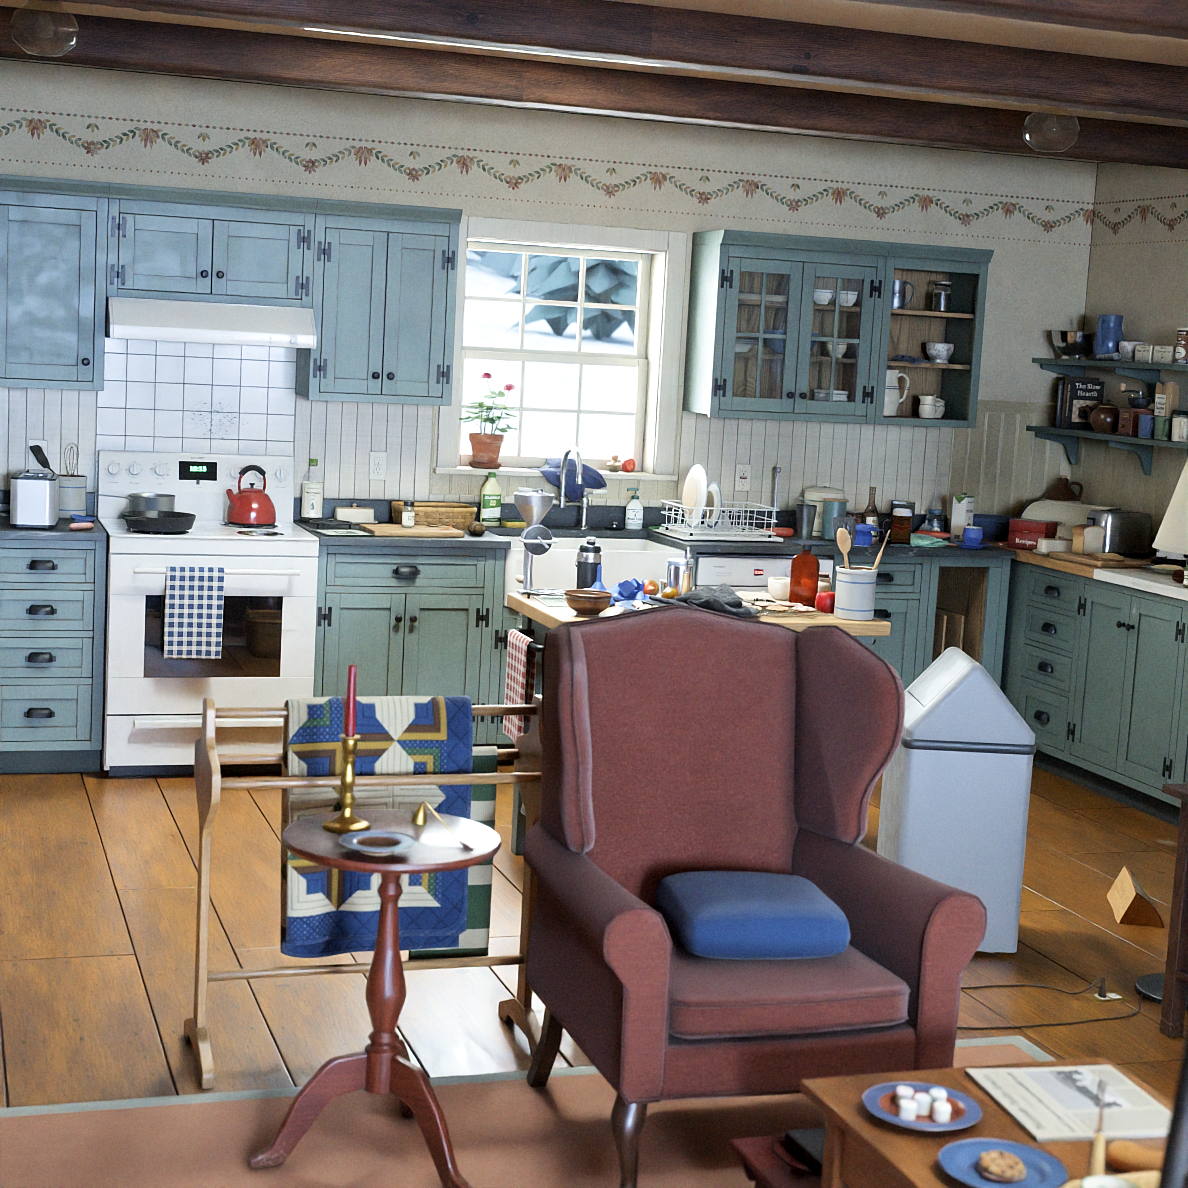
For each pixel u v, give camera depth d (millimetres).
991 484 8891
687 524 8138
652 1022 3682
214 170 7606
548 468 8199
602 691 4279
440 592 7507
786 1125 4284
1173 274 8287
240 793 7051
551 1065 4398
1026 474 8942
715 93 6791
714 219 8292
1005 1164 2946
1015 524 8337
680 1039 3758
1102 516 8161
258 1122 4143
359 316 7548
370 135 7780
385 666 7485
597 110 6719
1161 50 5661
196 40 6214
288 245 7424
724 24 5451
